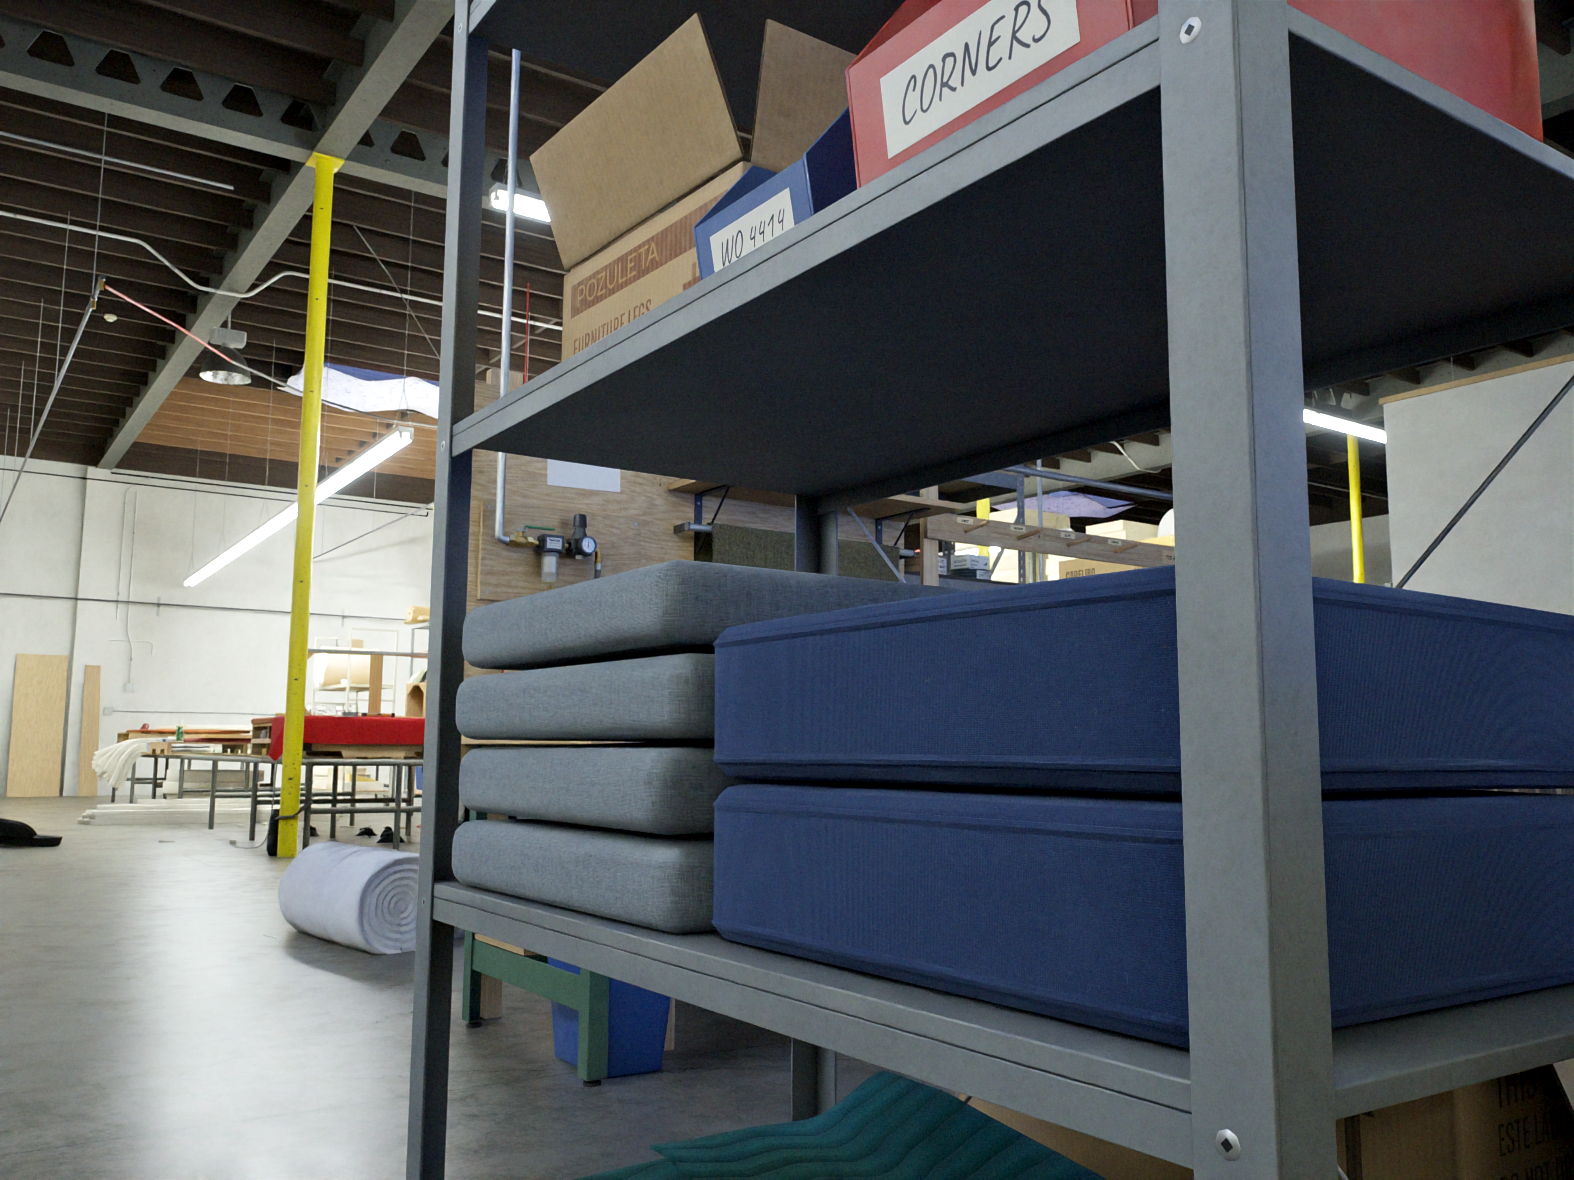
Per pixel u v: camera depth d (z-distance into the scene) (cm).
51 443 1778.1
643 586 88.8
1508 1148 109.5
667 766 85.4
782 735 76.6
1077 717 57.9
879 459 129.6
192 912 523.3
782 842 76.0
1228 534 48.1
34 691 1736.4
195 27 792.5
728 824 81.1
